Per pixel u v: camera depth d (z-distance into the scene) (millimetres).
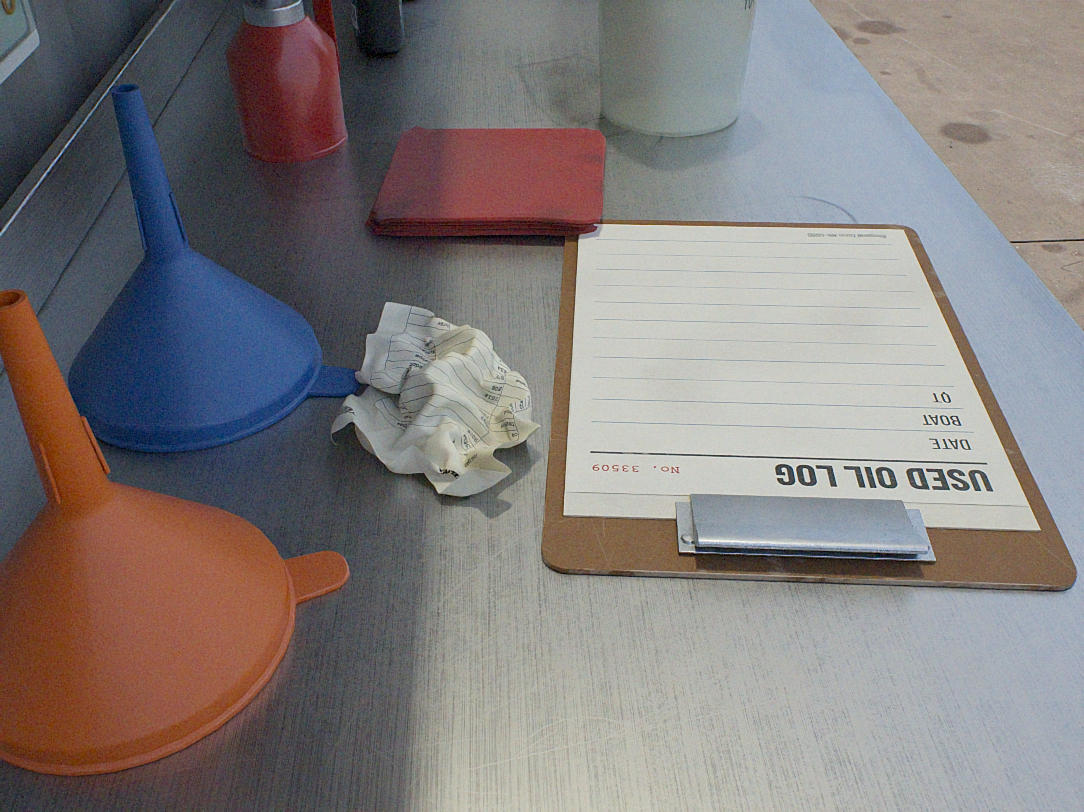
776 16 1042
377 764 378
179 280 516
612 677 407
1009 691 400
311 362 557
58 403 350
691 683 404
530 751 381
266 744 385
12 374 339
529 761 378
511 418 512
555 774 374
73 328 607
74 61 868
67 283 647
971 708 394
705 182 749
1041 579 440
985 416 525
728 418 526
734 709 395
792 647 417
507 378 531
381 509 483
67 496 368
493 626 428
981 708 394
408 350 556
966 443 508
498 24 1032
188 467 508
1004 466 495
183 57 925
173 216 507
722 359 567
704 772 374
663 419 526
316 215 715
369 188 747
